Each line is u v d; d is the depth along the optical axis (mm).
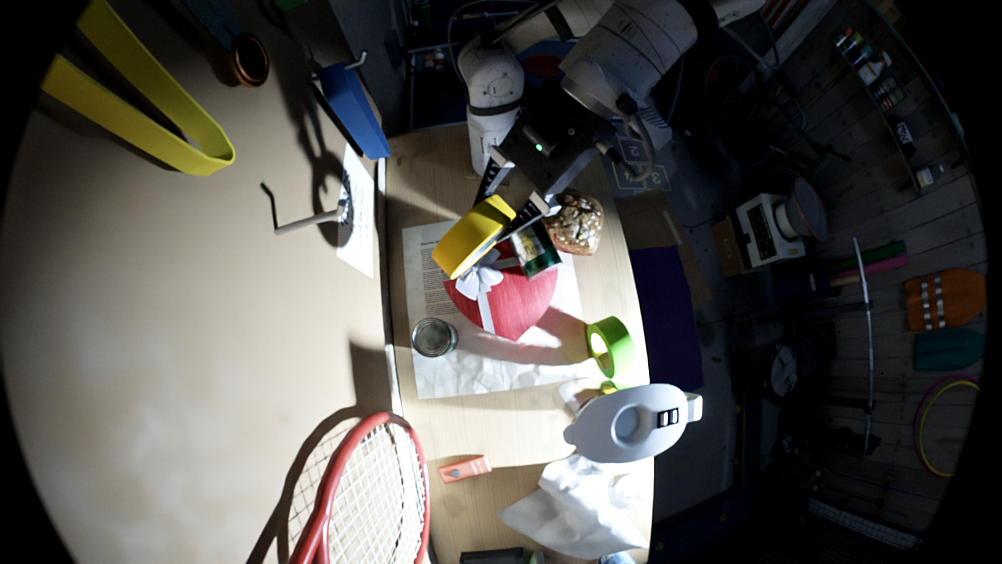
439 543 530
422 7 799
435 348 502
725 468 1344
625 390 349
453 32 955
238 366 164
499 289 538
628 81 166
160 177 93
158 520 51
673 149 1705
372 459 358
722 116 1714
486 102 409
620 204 1618
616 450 336
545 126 222
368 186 502
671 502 1322
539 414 586
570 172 248
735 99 1360
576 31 314
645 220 1603
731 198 1651
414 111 871
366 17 482
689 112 1780
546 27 320
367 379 408
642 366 600
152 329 91
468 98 418
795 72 904
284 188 244
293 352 242
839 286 950
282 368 220
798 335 1438
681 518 1224
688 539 1228
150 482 59
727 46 1401
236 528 105
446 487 558
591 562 515
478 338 612
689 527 1247
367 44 514
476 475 550
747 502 1247
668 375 1456
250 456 149
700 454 1372
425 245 644
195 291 130
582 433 344
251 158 187
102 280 56
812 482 889
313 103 287
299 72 242
